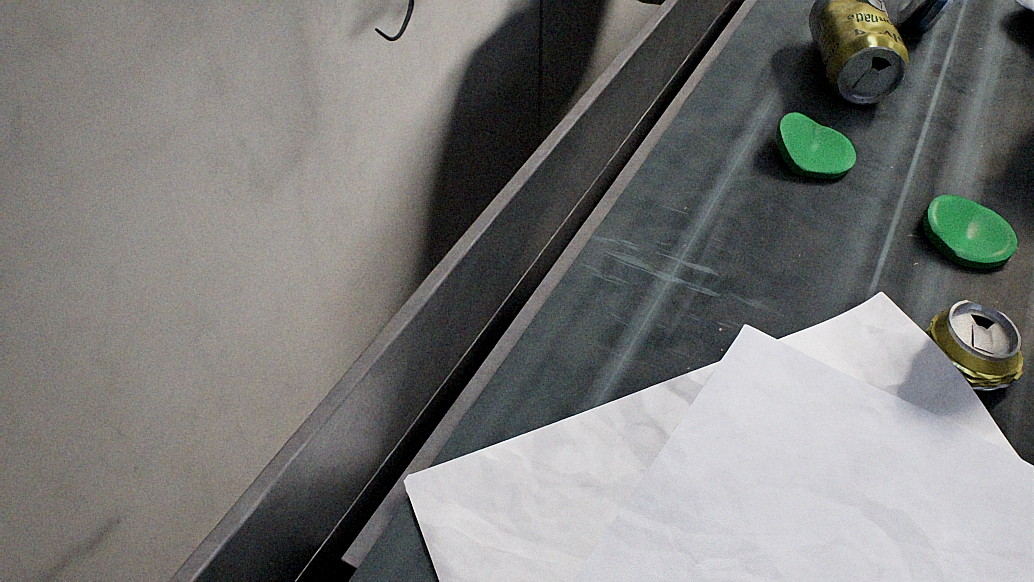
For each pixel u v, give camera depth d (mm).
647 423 459
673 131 644
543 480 435
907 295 526
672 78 691
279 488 347
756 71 702
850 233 566
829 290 529
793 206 584
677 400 469
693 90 699
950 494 427
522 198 478
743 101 672
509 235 482
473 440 453
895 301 523
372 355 388
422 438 478
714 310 518
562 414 465
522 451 446
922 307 519
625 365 488
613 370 486
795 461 441
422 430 473
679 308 519
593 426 457
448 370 475
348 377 379
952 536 411
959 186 600
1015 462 438
